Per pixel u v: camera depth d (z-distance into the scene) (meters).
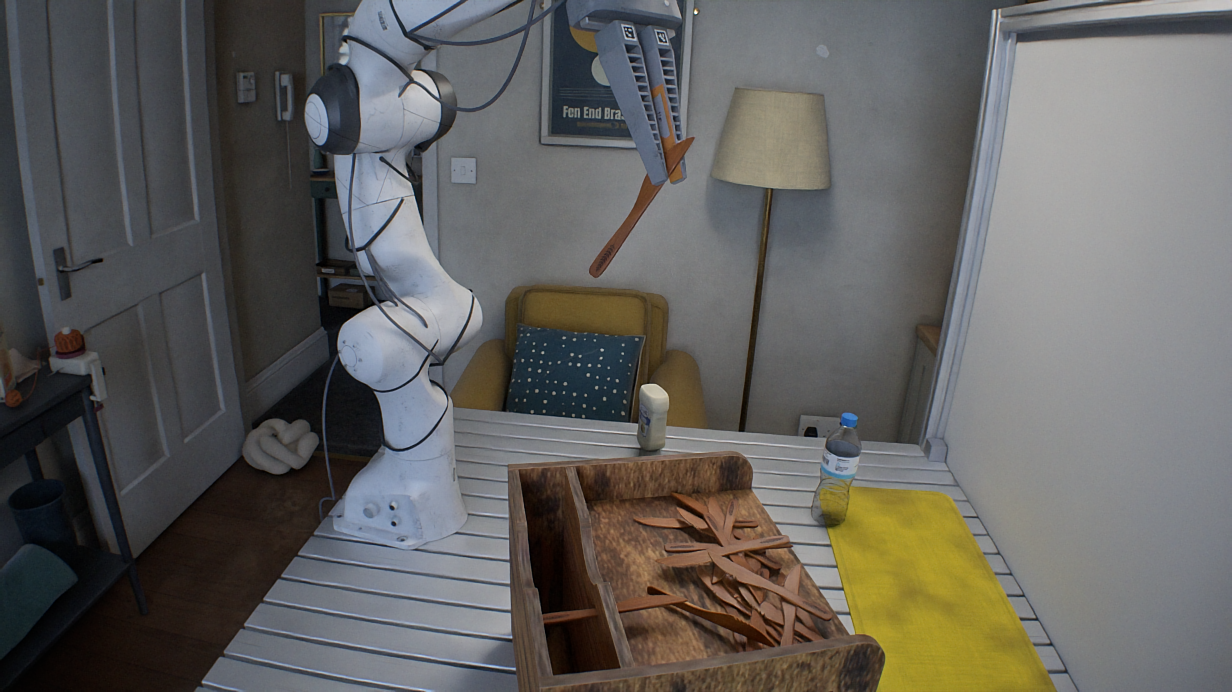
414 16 0.813
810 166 2.005
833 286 2.460
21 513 1.674
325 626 0.941
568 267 2.520
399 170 1.025
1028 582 1.058
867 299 2.464
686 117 2.294
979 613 1.021
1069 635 0.916
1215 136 0.691
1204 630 0.647
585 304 2.277
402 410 1.069
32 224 1.691
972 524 1.253
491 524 1.199
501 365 2.351
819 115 2.005
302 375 3.596
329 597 0.997
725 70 2.255
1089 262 0.966
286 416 3.231
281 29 3.080
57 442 1.988
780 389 2.604
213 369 2.644
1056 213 1.070
